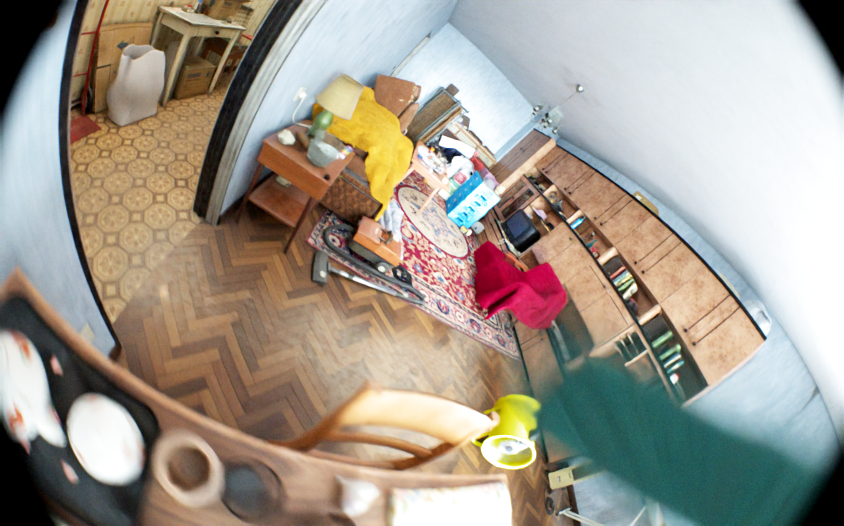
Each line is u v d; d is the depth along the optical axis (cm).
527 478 161.0
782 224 63.7
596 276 252.8
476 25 303.6
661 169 201.7
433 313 218.1
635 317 194.6
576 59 187.2
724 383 119.4
